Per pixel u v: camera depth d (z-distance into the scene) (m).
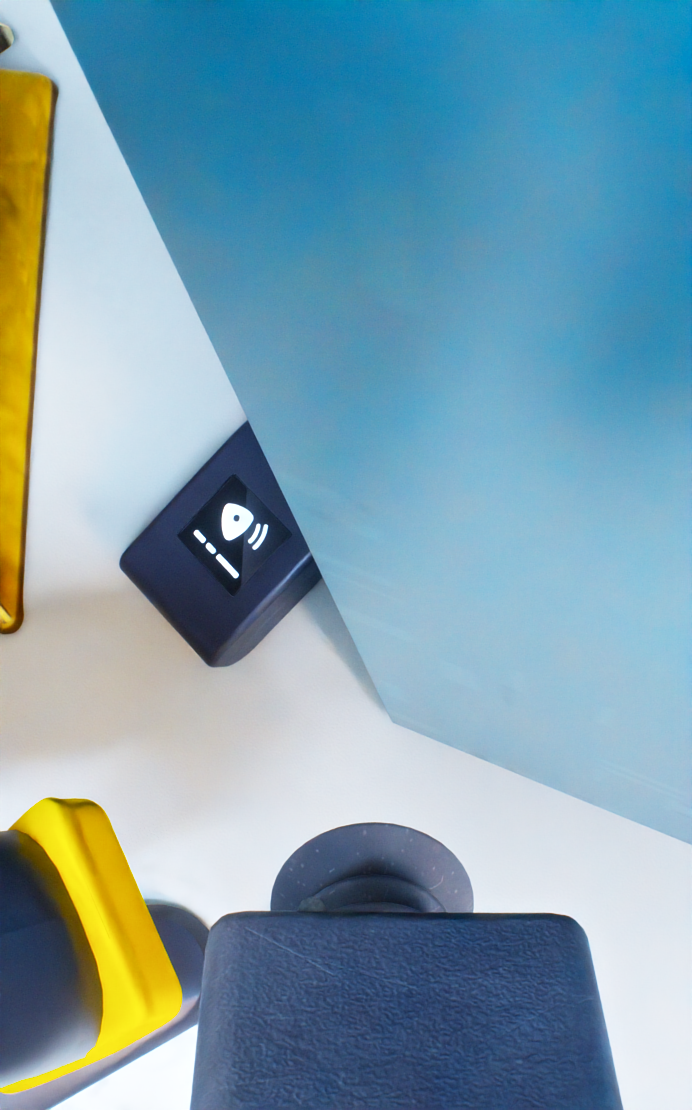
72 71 0.402
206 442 0.374
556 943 0.136
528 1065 0.122
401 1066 0.122
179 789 0.355
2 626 0.363
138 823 0.354
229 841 0.351
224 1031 0.126
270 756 0.354
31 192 0.385
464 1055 0.123
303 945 0.135
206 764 0.355
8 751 0.360
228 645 0.345
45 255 0.389
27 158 0.385
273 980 0.131
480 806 0.347
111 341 0.382
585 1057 0.123
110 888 0.236
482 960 0.134
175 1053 0.341
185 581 0.348
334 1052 0.123
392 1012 0.128
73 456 0.376
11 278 0.376
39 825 0.235
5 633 0.365
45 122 0.393
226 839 0.351
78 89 0.400
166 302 0.383
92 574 0.368
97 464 0.375
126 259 0.387
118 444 0.376
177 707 0.359
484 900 0.342
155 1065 0.340
